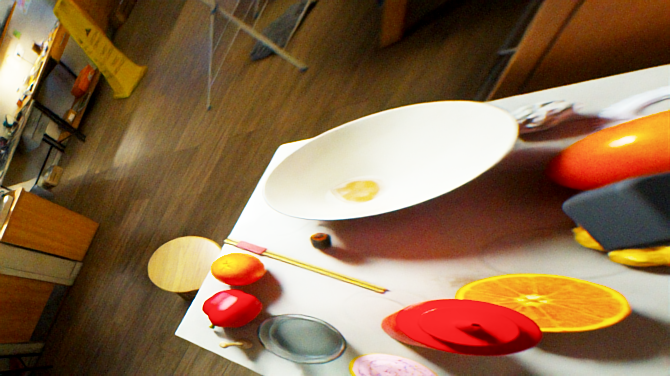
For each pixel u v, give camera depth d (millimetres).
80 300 1915
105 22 2826
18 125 2347
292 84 1109
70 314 1968
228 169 1238
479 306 161
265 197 347
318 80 1029
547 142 235
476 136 231
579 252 210
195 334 449
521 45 241
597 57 235
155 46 2113
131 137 2004
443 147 256
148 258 1488
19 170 2934
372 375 248
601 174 188
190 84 1634
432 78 773
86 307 1830
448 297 254
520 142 246
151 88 1979
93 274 1878
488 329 151
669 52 219
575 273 209
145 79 2088
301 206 342
